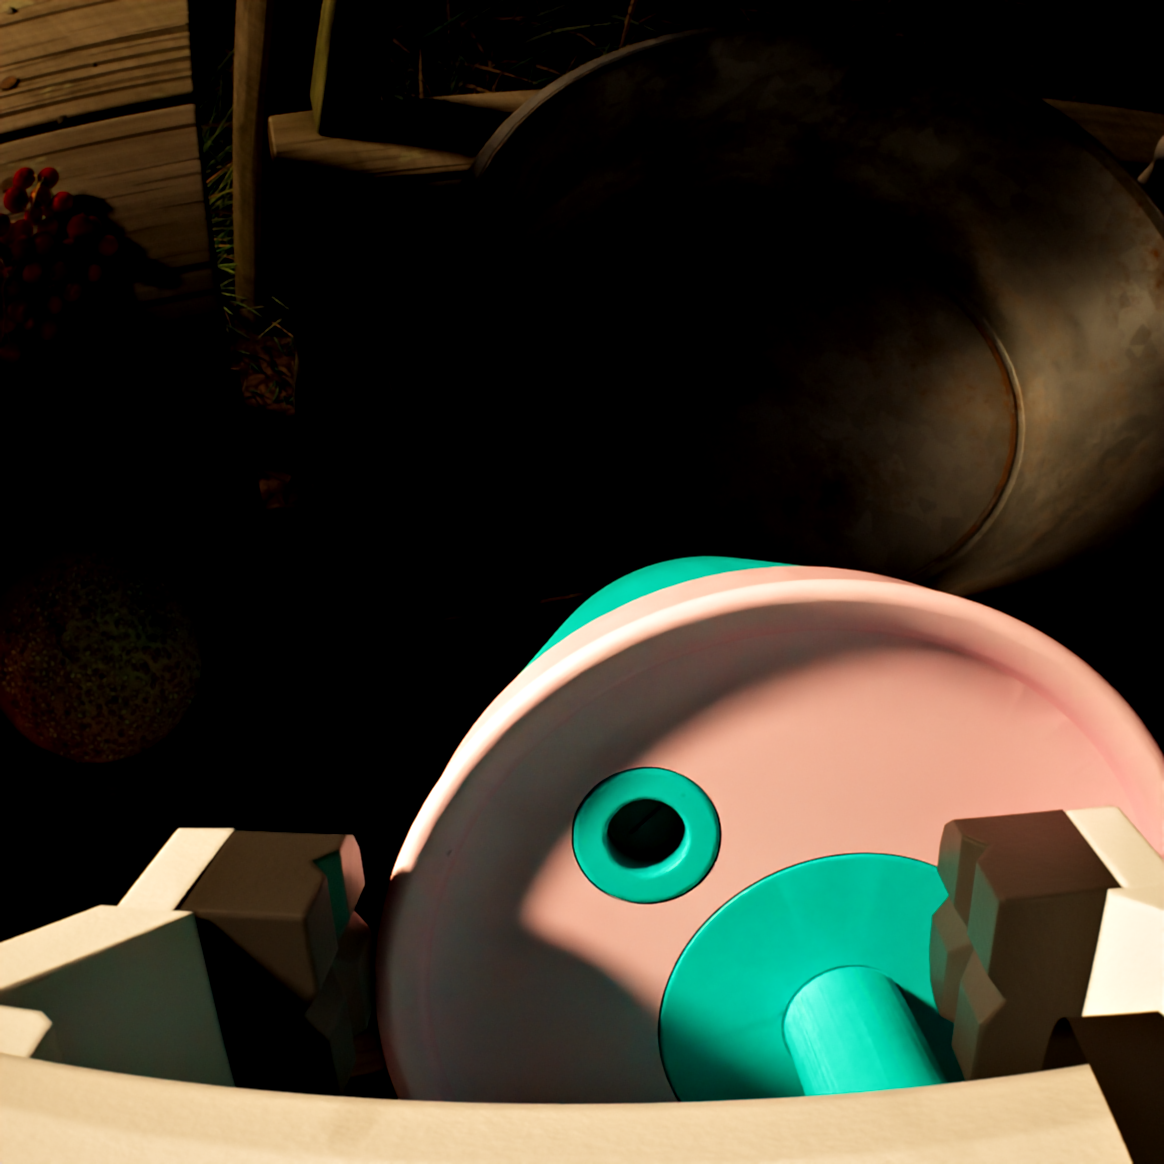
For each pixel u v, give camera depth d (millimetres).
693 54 675
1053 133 740
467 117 877
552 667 99
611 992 105
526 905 105
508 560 796
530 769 102
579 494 565
